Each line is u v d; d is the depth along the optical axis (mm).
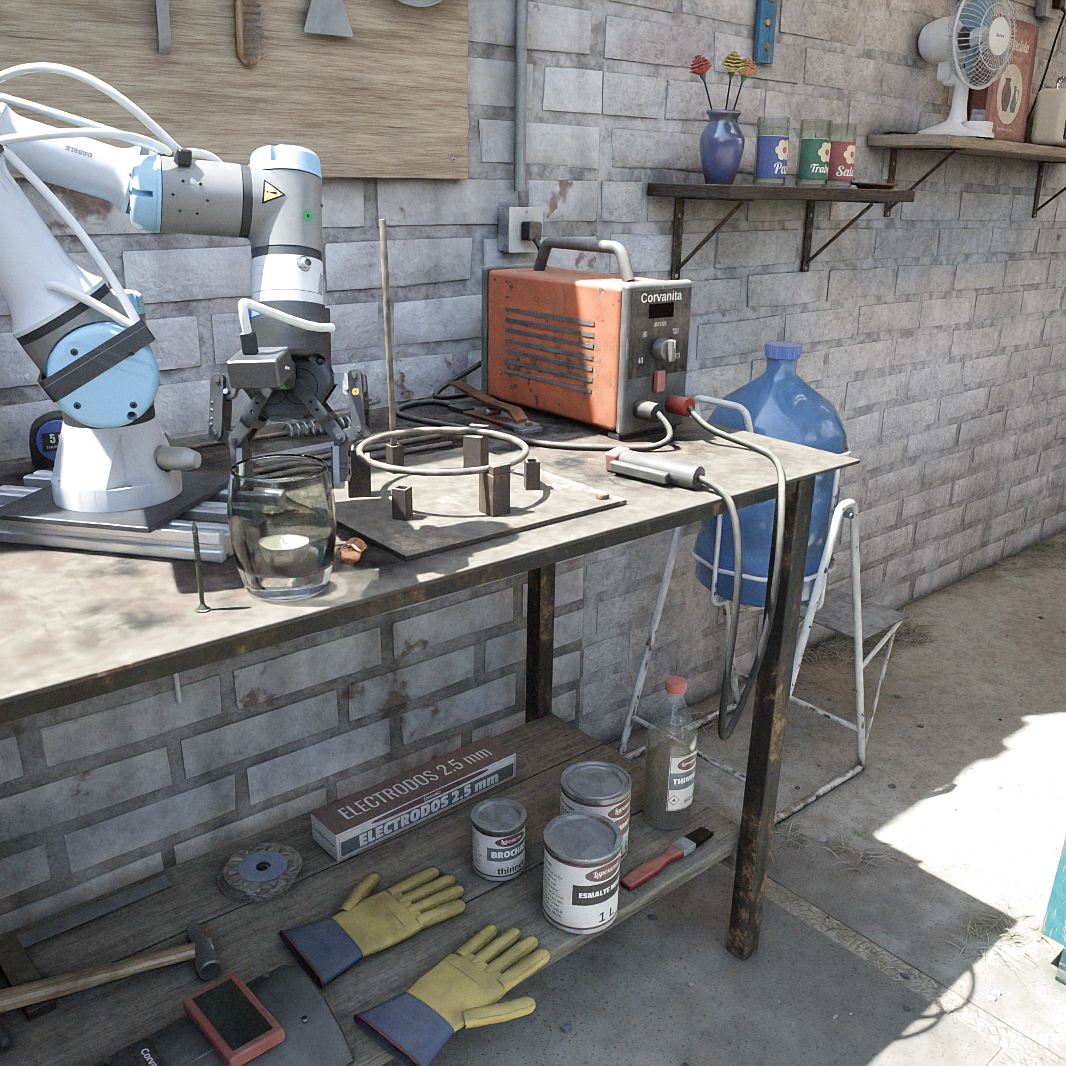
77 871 1505
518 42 1586
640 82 1794
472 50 1561
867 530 2754
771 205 2121
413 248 1588
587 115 1743
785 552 1391
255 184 848
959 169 2568
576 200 1775
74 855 1492
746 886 1585
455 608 1854
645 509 1133
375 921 1362
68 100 1193
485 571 1028
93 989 1256
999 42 2164
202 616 839
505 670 1990
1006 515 3334
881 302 2501
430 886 1434
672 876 1495
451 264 1643
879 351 2549
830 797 2074
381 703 1801
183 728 1560
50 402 1298
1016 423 3194
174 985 1268
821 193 1898
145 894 1425
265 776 1682
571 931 1375
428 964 1316
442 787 1623
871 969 1611
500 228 1675
